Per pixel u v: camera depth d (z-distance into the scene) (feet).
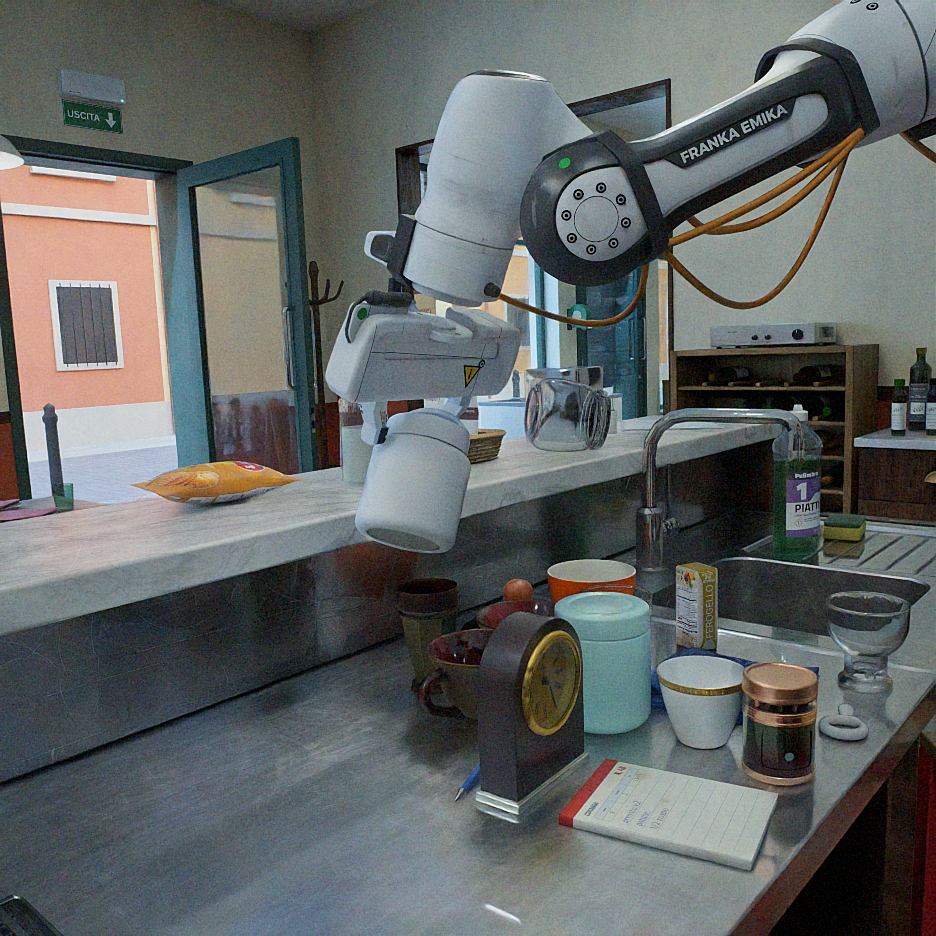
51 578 2.360
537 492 4.004
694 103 12.026
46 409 24.631
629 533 5.175
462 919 1.876
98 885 2.042
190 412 16.035
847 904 3.375
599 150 1.966
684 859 2.062
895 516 9.649
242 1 15.322
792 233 11.386
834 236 11.041
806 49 2.012
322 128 17.094
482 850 2.136
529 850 2.128
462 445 2.581
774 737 2.372
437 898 1.953
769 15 11.193
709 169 1.981
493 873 2.039
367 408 2.450
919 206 10.346
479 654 3.020
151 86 14.626
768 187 11.511
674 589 4.483
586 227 1.975
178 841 2.223
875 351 10.753
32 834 2.276
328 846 2.178
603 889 1.961
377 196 16.338
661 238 2.008
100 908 1.954
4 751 2.545
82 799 2.455
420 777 2.518
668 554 5.055
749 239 11.777
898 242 10.554
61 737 2.672
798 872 2.089
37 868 2.119
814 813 2.236
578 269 2.047
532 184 2.025
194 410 15.863
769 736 2.379
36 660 2.601
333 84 16.726
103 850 2.191
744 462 6.264
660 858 2.071
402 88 15.565
